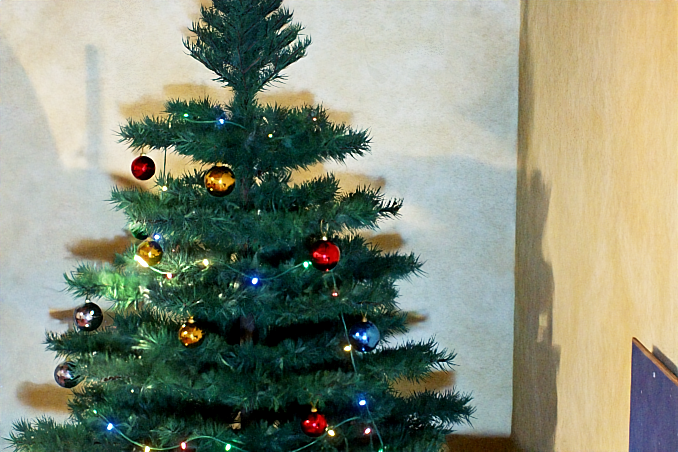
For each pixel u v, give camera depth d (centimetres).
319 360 298.8
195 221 280.1
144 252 281.6
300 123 288.4
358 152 289.9
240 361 287.8
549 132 317.3
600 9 264.5
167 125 287.1
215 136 283.9
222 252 318.1
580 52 282.9
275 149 292.7
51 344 312.2
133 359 306.6
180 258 285.9
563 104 300.8
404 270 314.4
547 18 319.4
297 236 299.3
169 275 288.9
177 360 284.2
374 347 282.5
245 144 278.5
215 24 293.3
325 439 287.0
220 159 291.9
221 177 278.7
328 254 279.6
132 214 288.8
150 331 291.1
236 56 289.6
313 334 307.4
